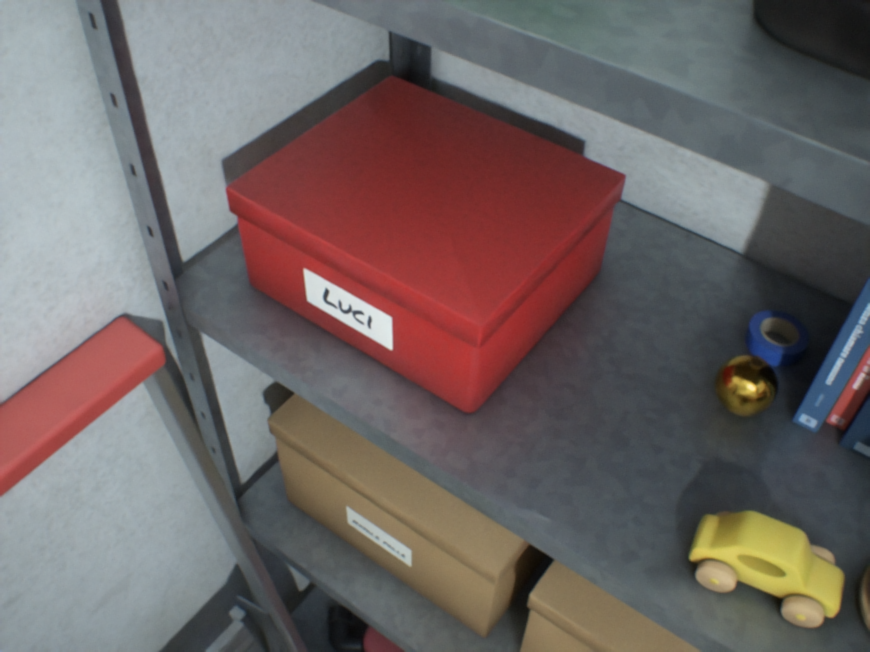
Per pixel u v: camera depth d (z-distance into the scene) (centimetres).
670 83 40.9
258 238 85.8
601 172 86.5
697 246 99.3
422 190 83.8
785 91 40.8
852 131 38.6
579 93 44.2
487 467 77.9
